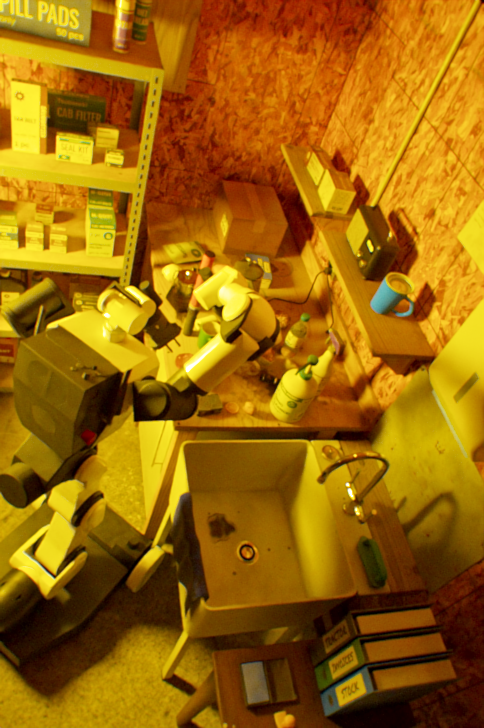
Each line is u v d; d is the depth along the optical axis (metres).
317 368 2.043
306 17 2.194
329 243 2.050
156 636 2.278
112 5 2.038
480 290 1.604
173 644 2.275
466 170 1.678
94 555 2.257
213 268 2.417
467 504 1.616
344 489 1.939
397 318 1.856
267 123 2.501
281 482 2.207
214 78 2.312
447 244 1.747
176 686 2.179
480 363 1.412
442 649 1.455
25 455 1.481
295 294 2.522
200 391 1.317
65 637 2.100
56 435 1.371
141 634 2.269
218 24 2.159
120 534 2.319
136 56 1.766
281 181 2.744
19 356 1.287
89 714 2.046
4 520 2.424
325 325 2.434
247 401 2.033
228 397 2.022
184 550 1.732
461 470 1.644
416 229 1.900
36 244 2.231
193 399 1.384
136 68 1.729
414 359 1.874
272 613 1.705
